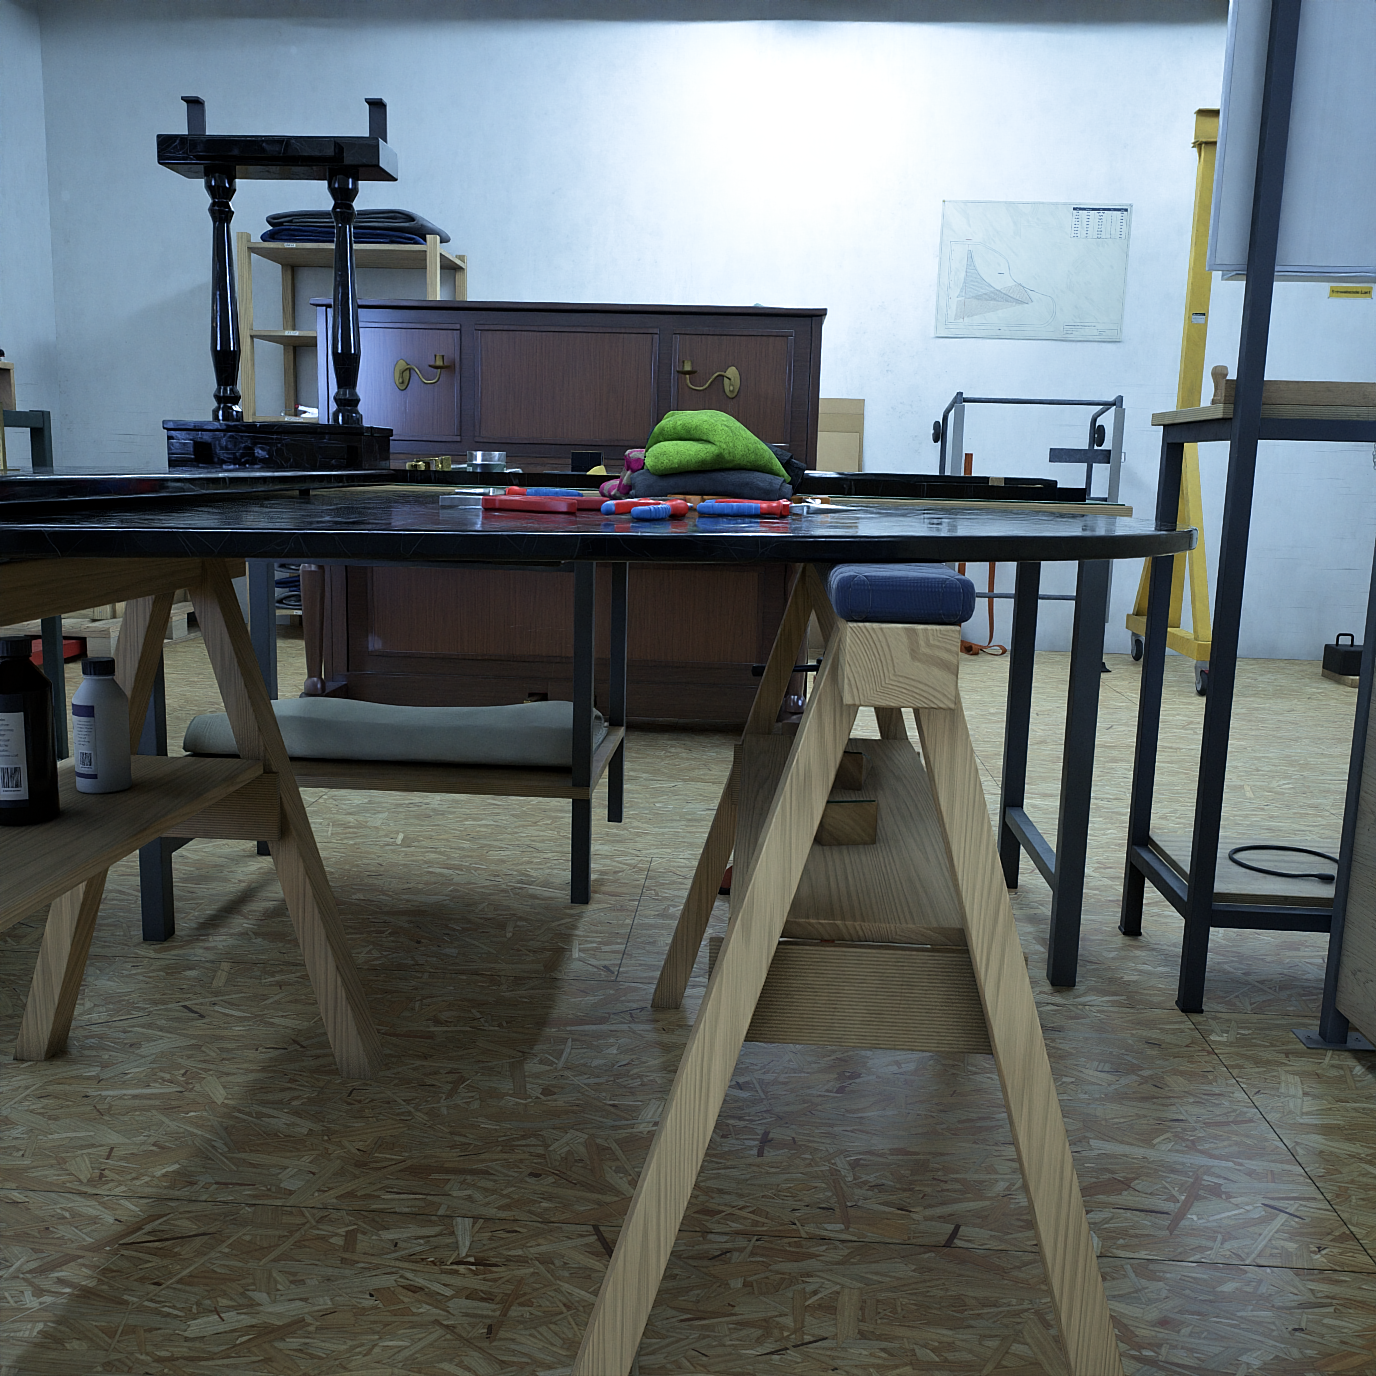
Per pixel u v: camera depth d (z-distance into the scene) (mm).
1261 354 1856
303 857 1696
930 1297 1311
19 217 5842
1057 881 2096
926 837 1379
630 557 954
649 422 3801
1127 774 3630
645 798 3231
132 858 2649
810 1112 1680
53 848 1262
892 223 5846
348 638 3984
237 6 5874
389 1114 1646
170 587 1549
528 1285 1313
